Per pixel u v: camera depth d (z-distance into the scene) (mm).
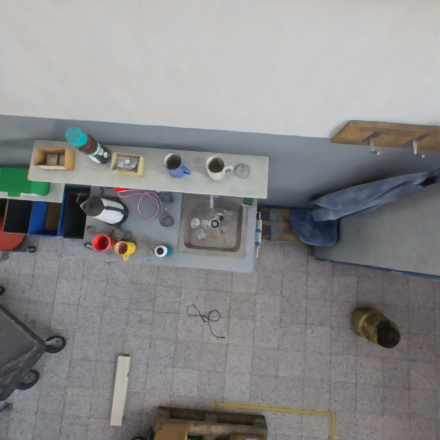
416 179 688
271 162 875
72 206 1656
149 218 1220
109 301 2064
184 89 495
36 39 395
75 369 2000
